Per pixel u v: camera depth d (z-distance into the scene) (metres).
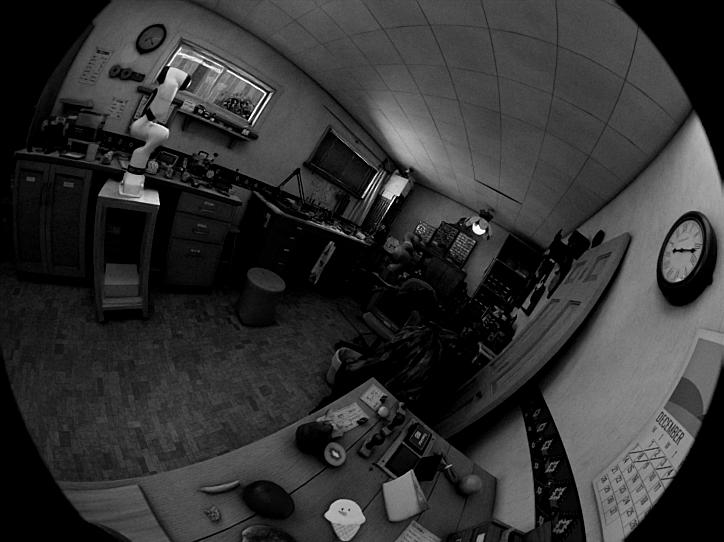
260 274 1.652
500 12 0.245
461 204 3.214
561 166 0.867
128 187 0.562
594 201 0.819
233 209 1.377
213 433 0.703
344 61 1.106
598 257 0.635
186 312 1.252
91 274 0.678
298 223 1.820
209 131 1.253
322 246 2.966
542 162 0.996
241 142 1.540
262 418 0.969
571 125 0.539
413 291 1.786
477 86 0.788
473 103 0.957
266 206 1.764
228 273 1.957
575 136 0.574
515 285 2.663
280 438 0.352
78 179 0.330
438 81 0.935
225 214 1.350
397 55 0.850
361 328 2.648
